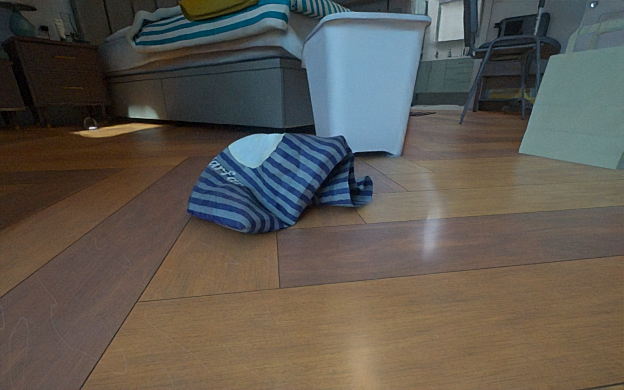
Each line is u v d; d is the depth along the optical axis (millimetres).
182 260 332
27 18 2043
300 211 425
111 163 841
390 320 239
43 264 327
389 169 735
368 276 298
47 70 1887
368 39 741
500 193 546
